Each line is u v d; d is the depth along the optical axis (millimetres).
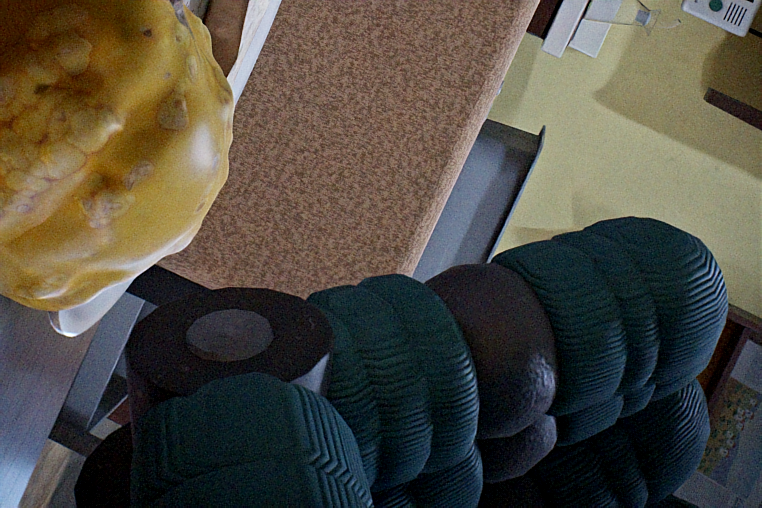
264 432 94
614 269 115
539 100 2584
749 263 2545
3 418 527
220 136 281
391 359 105
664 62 2557
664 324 115
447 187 894
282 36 885
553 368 111
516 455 125
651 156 2562
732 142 2545
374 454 105
